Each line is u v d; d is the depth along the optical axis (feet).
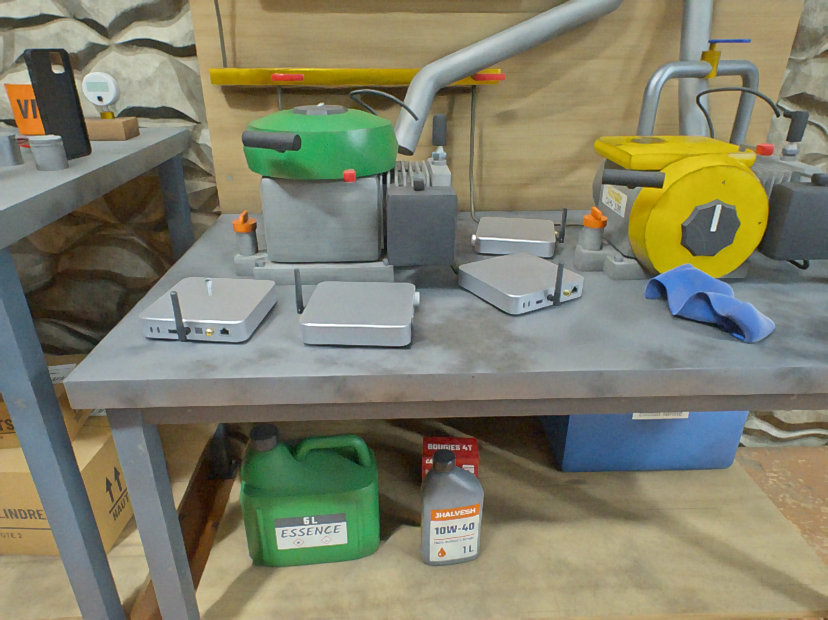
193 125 3.986
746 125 3.693
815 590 3.347
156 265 4.419
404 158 4.028
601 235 3.044
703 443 4.113
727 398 2.399
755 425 5.317
